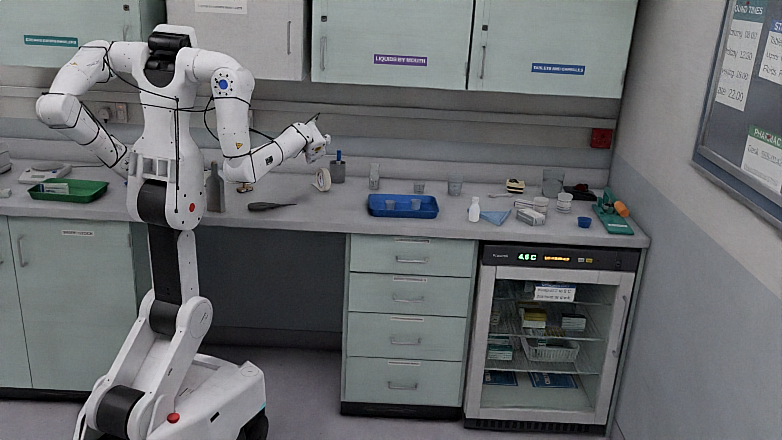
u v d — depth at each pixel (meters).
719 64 2.086
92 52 2.151
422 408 2.957
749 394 1.866
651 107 2.659
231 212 2.612
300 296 3.343
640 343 2.647
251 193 2.824
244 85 2.095
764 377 1.799
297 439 2.801
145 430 2.227
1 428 2.768
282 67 2.650
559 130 3.050
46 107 2.006
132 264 2.653
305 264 3.284
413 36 2.602
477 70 2.644
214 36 2.611
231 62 2.085
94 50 2.172
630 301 2.710
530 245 2.611
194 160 2.229
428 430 2.898
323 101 3.011
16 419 2.824
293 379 3.189
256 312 3.375
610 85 2.661
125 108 2.998
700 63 2.261
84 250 2.632
